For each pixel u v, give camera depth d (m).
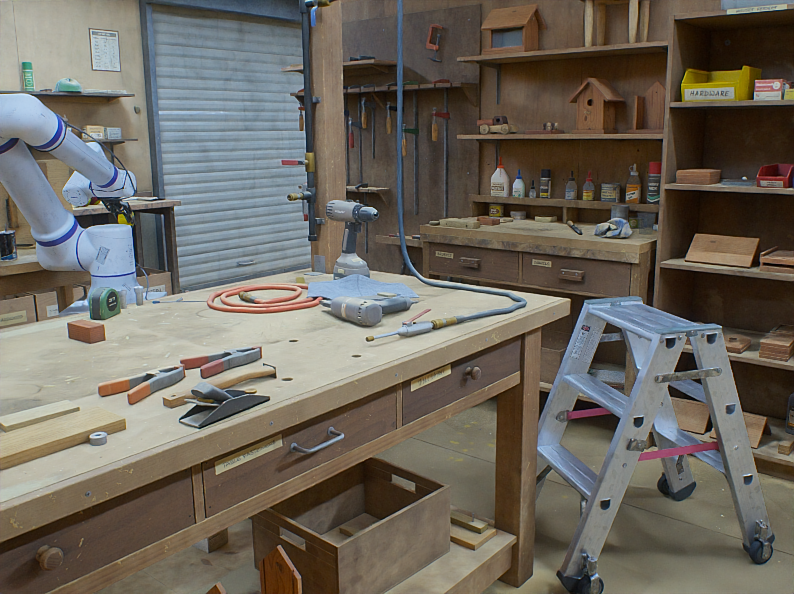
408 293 2.154
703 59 3.074
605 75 3.442
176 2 5.639
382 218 4.437
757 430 2.928
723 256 2.902
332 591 1.795
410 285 2.285
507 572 2.216
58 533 1.073
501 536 2.170
